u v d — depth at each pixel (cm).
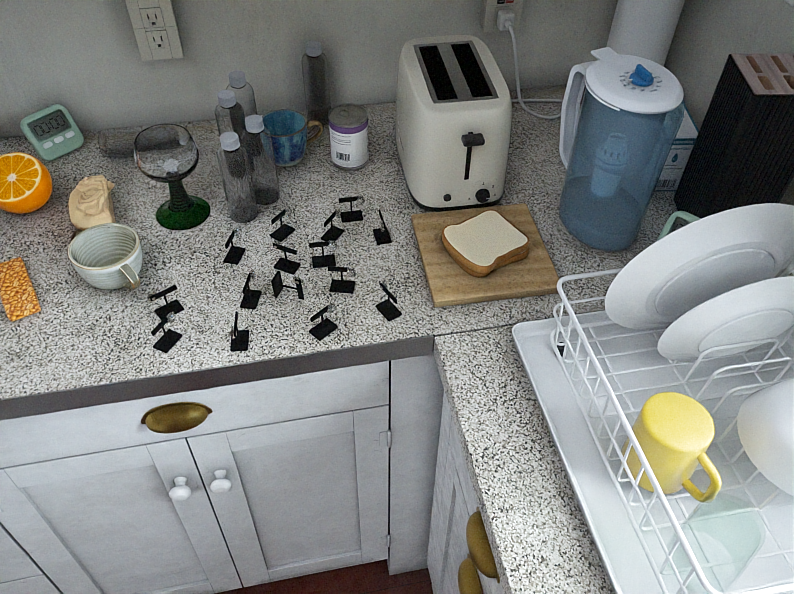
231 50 130.1
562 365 95.6
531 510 84.5
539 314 105.5
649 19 125.4
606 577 79.3
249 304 105.8
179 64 130.2
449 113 107.9
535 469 88.1
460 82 113.4
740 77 100.9
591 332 100.3
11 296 104.8
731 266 84.9
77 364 98.3
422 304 106.6
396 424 122.2
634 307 90.7
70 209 115.7
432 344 103.7
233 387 105.4
